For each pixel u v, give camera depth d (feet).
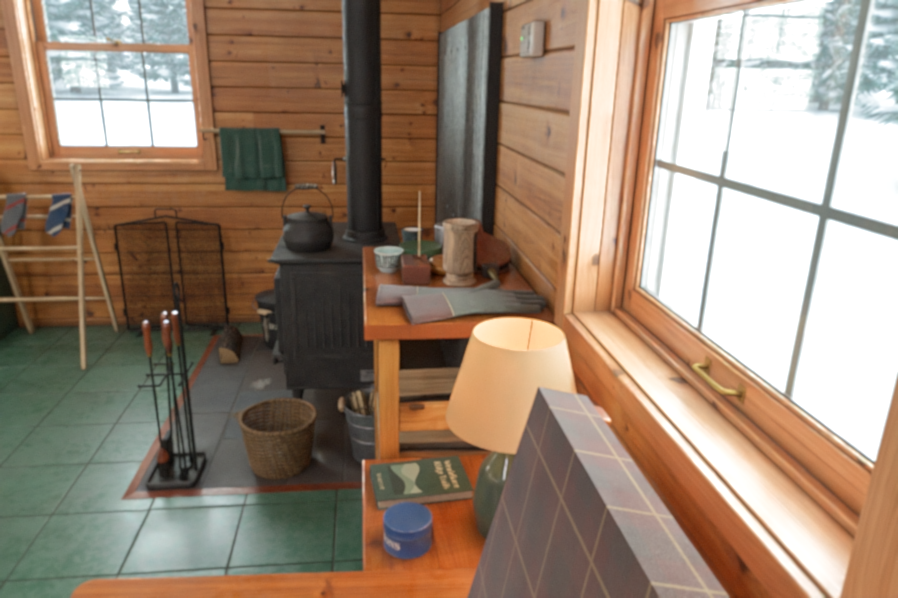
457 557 4.098
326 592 3.604
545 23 5.172
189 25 11.824
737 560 2.608
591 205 4.377
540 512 2.725
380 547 4.171
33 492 7.704
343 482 8.001
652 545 2.091
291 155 12.286
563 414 2.883
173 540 6.966
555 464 2.713
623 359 3.819
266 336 9.208
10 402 9.780
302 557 6.762
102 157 12.159
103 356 11.436
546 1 5.132
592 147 4.257
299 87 11.937
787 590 2.196
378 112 8.925
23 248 10.692
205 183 12.271
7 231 10.789
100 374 10.752
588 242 4.455
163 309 12.655
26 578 6.395
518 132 6.125
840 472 2.497
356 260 8.510
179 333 7.545
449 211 10.247
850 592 1.903
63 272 12.466
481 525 4.225
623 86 4.159
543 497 2.736
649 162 4.153
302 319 8.775
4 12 10.971
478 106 7.457
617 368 3.738
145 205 12.259
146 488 7.802
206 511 7.441
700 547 2.923
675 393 3.413
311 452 8.322
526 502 2.905
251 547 6.889
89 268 12.499
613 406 3.892
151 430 9.102
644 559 2.007
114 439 8.857
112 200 12.164
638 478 2.500
